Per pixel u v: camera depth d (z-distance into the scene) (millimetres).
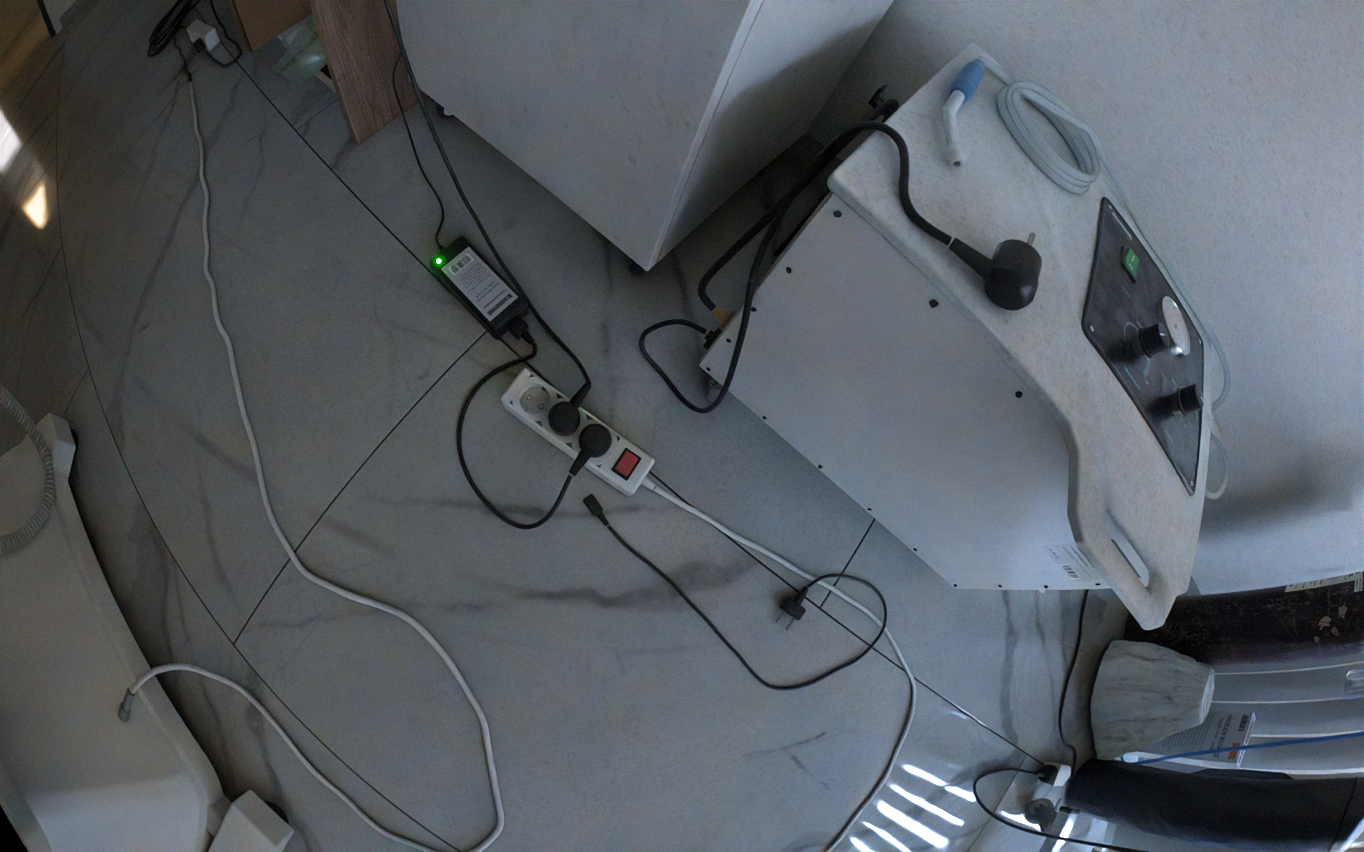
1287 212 336
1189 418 398
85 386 383
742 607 655
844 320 419
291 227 590
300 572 491
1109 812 590
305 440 536
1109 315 378
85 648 214
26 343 297
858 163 322
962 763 677
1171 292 455
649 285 739
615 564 624
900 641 705
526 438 633
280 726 415
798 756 615
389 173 662
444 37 482
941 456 471
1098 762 714
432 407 605
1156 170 466
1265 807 271
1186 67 337
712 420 713
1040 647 781
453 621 544
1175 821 435
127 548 376
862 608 695
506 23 413
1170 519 347
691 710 597
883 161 331
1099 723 741
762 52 368
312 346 567
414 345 616
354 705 467
